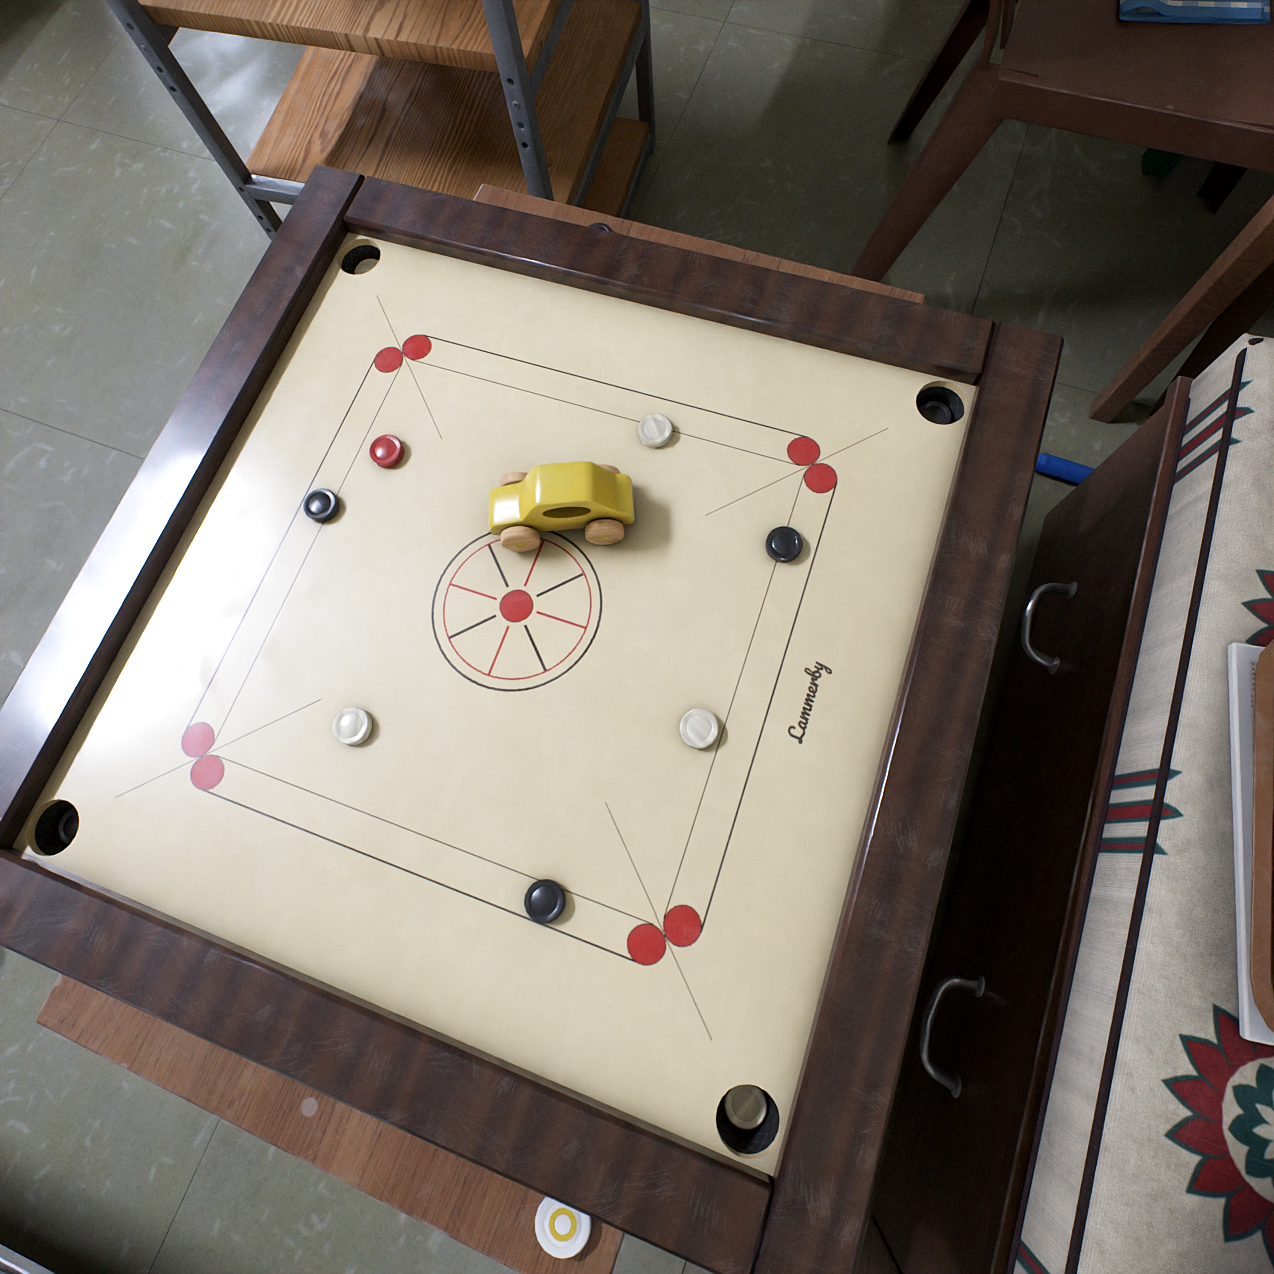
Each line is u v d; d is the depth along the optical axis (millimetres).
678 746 575
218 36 1514
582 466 582
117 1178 927
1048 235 1234
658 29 1433
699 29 1425
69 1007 589
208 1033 523
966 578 579
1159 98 771
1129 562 733
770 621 599
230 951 540
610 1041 519
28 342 1320
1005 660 1036
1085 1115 514
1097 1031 532
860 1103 483
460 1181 536
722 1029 517
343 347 707
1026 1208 544
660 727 581
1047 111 802
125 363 1291
